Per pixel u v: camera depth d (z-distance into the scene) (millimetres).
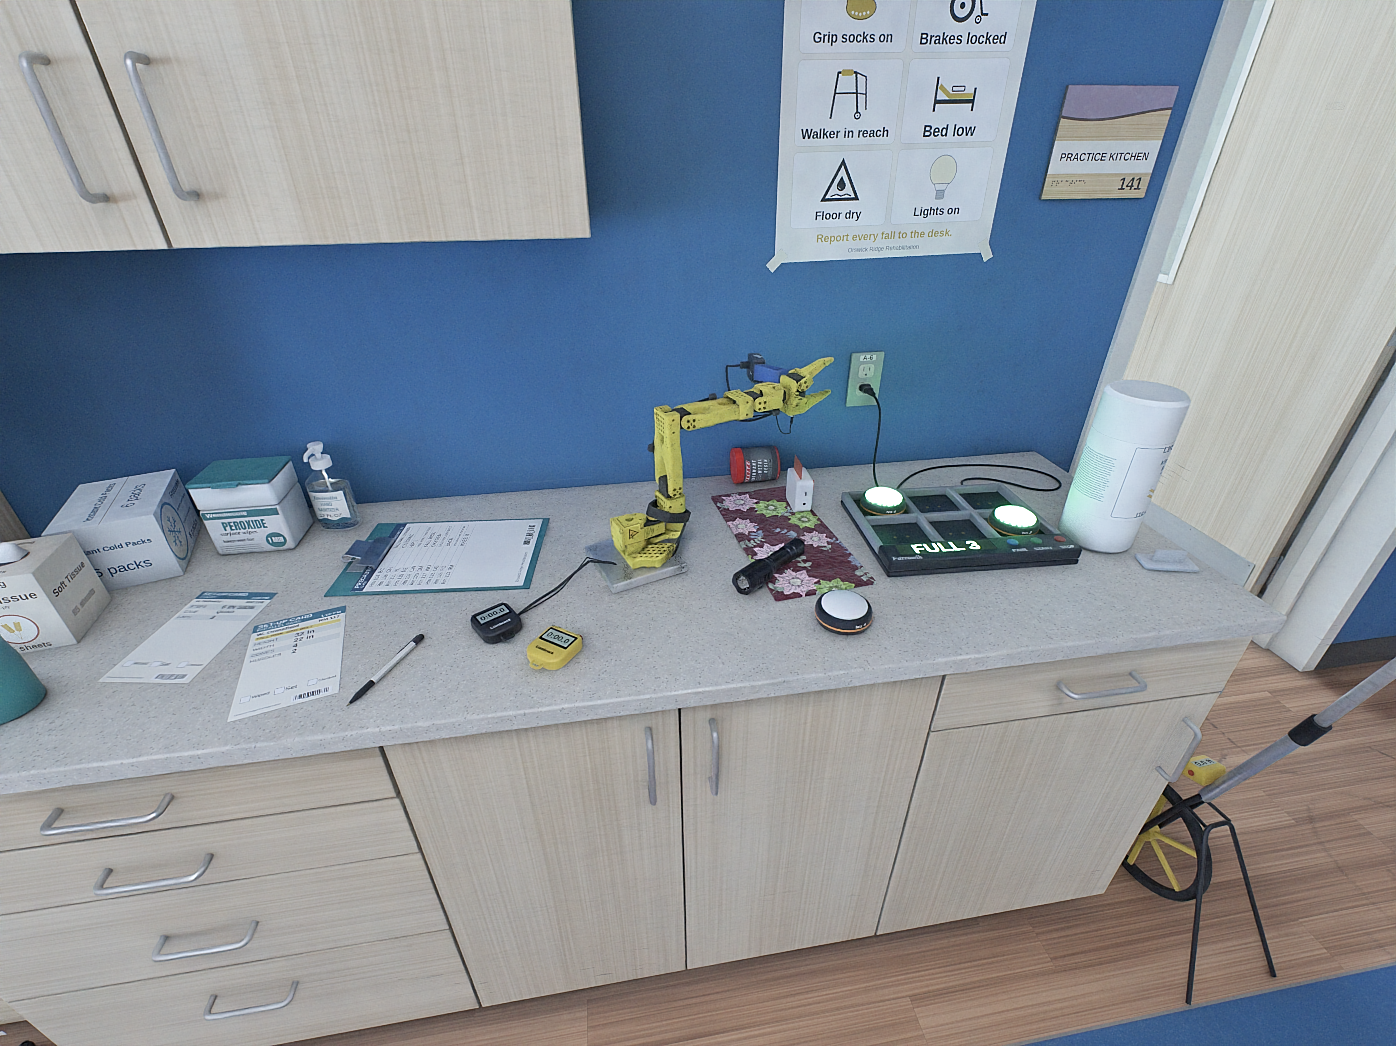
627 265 1140
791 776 997
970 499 1257
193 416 1152
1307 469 1979
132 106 680
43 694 824
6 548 876
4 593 858
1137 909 1447
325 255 1057
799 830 1075
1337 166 1832
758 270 1181
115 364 1090
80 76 662
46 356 1067
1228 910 1444
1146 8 1067
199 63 671
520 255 1104
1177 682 1034
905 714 965
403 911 1013
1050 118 1129
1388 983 1315
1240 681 2063
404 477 1275
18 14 631
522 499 1295
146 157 704
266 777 823
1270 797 1694
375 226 772
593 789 937
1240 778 1224
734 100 1039
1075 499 1109
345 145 727
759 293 1203
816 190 1126
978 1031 1249
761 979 1330
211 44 665
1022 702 996
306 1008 1109
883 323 1272
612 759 911
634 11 960
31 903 870
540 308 1154
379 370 1164
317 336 1118
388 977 1101
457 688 838
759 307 1216
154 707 813
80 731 780
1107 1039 1236
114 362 1088
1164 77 1125
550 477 1326
